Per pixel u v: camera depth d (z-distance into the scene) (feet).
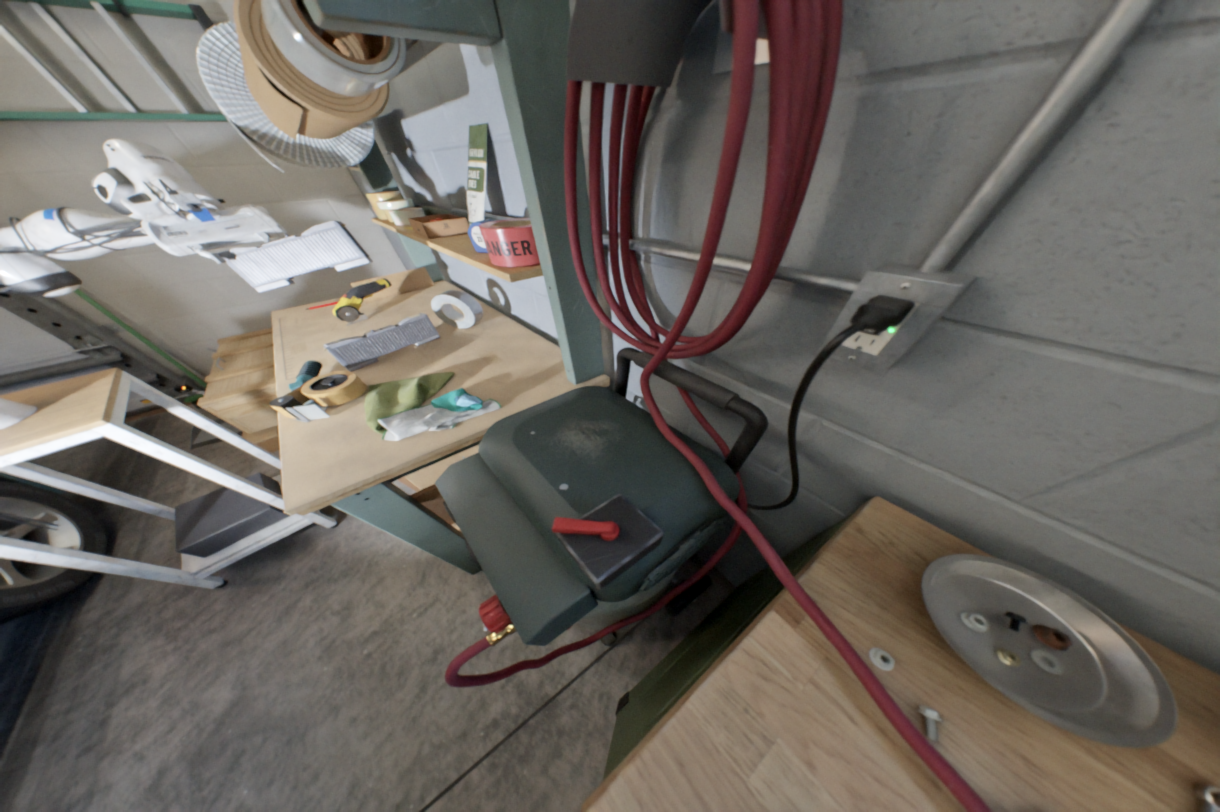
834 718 0.855
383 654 3.161
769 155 0.774
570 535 0.989
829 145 0.932
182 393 6.725
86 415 2.439
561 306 1.965
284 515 3.926
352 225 6.747
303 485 1.844
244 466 5.267
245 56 1.542
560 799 2.403
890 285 0.890
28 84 4.118
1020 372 0.906
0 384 5.248
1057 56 0.624
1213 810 0.707
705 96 1.092
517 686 2.929
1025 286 0.810
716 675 0.935
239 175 5.513
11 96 4.106
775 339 1.424
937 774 0.732
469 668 3.047
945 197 0.825
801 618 1.040
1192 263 0.637
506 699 2.861
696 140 1.194
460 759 2.584
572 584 1.163
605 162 1.563
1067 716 0.799
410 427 2.120
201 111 4.930
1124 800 0.732
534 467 1.377
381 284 3.847
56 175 4.598
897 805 0.739
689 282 1.597
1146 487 0.853
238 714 2.850
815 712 0.866
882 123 0.833
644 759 0.810
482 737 2.678
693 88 1.105
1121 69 0.584
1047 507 1.038
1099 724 0.776
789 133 0.742
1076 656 0.911
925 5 0.692
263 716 2.834
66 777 2.588
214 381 5.202
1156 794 0.737
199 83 4.776
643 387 1.557
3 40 3.886
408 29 0.986
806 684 0.912
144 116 4.493
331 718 2.806
